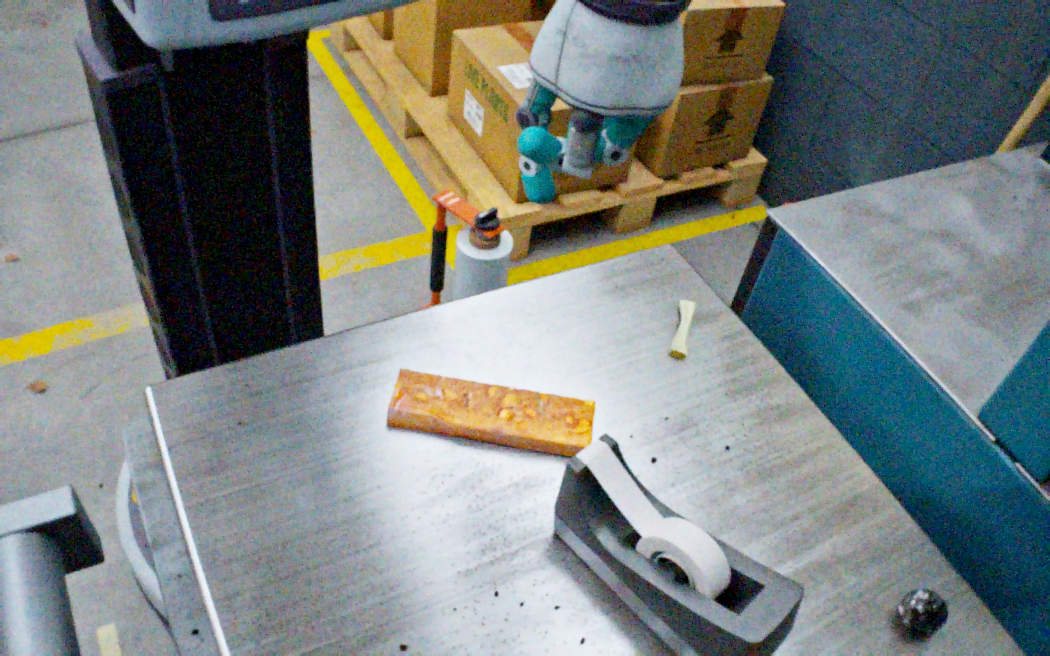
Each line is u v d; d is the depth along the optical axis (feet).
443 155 6.444
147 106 2.373
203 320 3.102
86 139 6.772
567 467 1.571
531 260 6.362
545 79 1.242
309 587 1.541
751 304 2.799
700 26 5.688
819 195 6.732
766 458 1.908
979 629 1.645
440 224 5.159
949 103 5.356
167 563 1.793
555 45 1.211
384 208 6.576
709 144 6.554
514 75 5.831
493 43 6.153
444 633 1.516
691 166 6.637
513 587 1.603
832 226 2.593
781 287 2.640
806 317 2.572
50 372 5.007
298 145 2.856
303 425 1.803
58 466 4.547
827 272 2.437
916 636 1.621
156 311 2.959
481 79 6.008
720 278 6.513
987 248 2.648
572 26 1.180
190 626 1.699
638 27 1.156
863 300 2.355
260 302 3.239
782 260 2.601
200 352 3.200
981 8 4.906
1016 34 4.747
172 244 2.780
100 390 4.973
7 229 5.868
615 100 1.208
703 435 1.933
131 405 4.932
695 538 1.492
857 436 2.502
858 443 2.506
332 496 1.690
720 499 1.812
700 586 1.484
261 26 1.771
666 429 1.932
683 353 2.088
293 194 2.990
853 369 2.445
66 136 6.773
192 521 1.599
